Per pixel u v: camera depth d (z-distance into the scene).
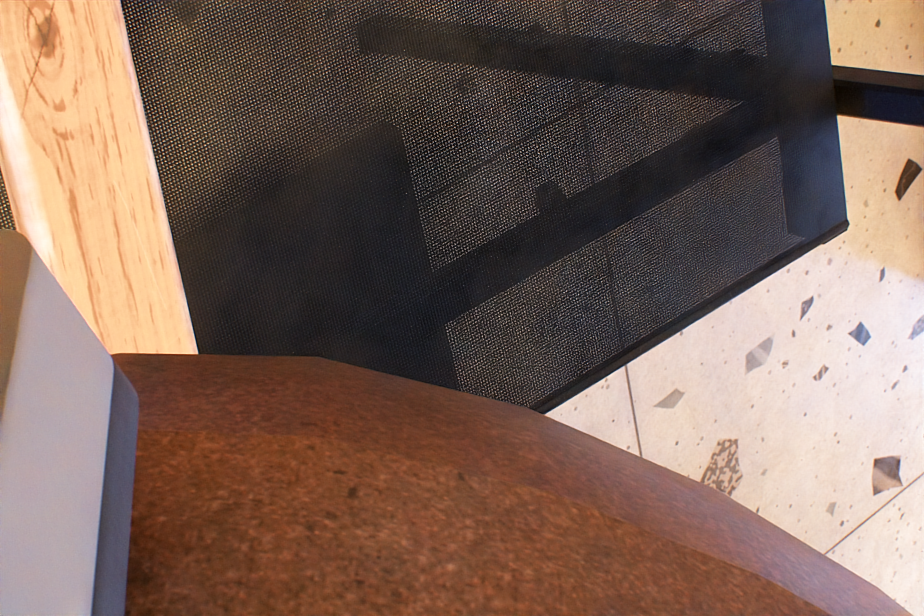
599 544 0.079
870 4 1.840
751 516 0.090
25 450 0.062
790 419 1.963
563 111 0.996
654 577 0.079
